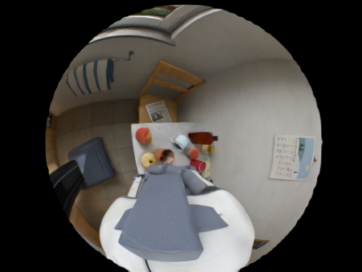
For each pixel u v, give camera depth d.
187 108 0.935
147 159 0.370
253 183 0.471
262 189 0.402
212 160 0.776
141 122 0.664
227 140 0.634
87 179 0.427
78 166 0.356
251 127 0.467
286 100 0.205
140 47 0.226
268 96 0.313
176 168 0.104
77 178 0.275
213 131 0.726
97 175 0.521
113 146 0.839
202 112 0.785
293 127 0.204
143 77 0.551
